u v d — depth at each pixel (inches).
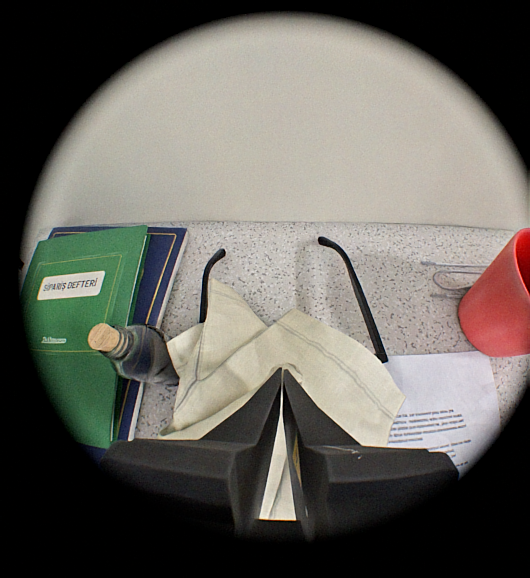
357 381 6.41
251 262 10.33
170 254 9.98
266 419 2.85
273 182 9.59
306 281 9.87
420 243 10.90
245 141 7.99
